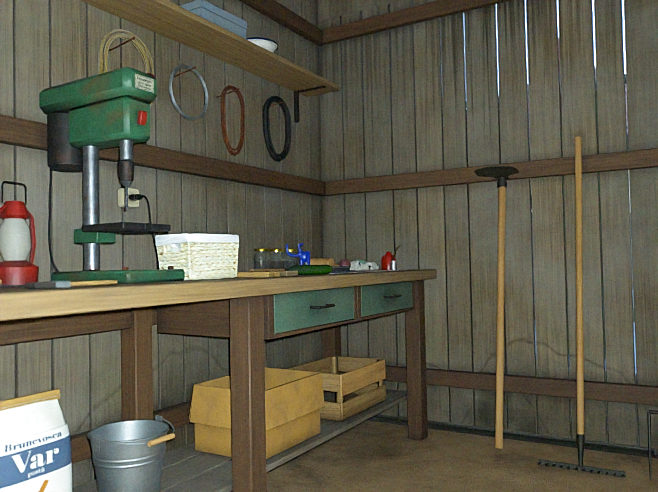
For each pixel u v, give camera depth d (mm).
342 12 3476
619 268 2713
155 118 2431
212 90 2727
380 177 3291
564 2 2849
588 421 2770
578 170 2732
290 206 3245
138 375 2073
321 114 3540
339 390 2542
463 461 2660
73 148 1869
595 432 2754
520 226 2941
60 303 1209
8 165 1880
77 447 2004
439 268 3153
